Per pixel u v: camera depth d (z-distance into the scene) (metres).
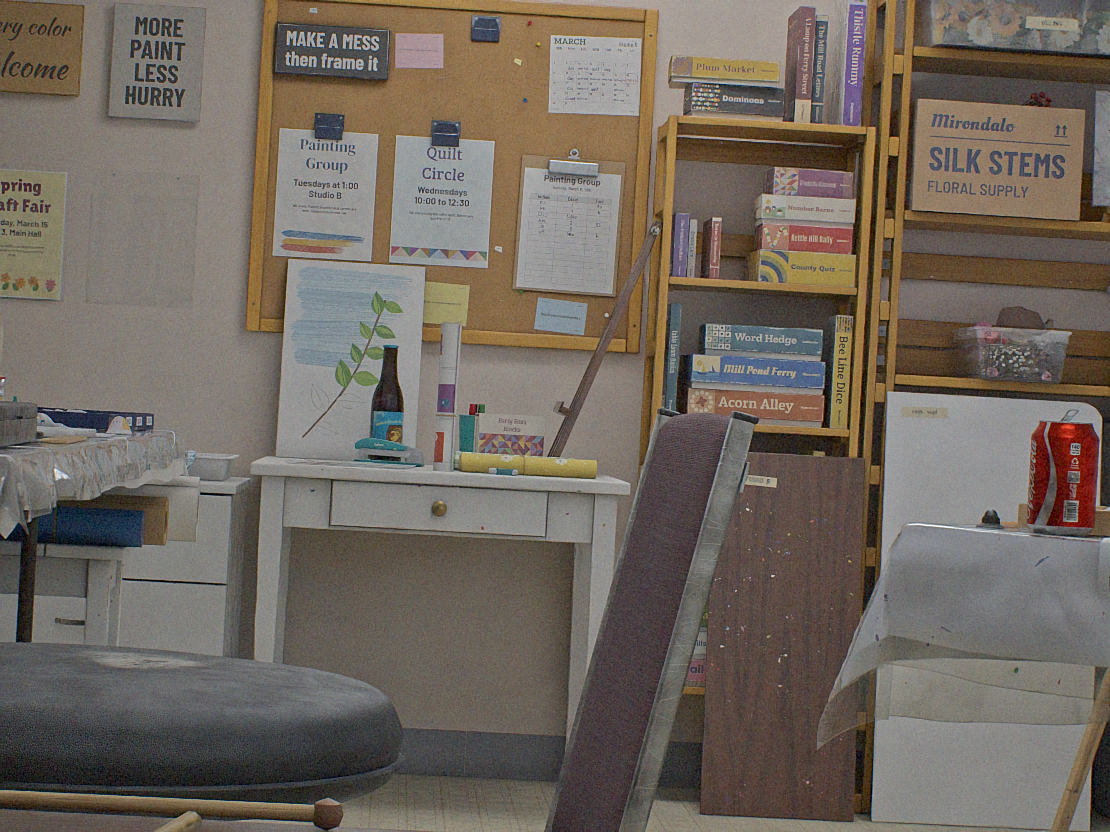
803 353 6.074
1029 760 5.995
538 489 5.685
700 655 6.069
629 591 2.309
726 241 6.321
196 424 6.294
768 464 6.050
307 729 1.429
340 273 6.285
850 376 6.323
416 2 6.294
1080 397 6.397
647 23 6.321
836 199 6.083
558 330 6.321
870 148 6.068
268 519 5.679
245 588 6.301
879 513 6.073
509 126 6.313
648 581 2.228
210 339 6.295
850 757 5.964
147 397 6.288
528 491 5.700
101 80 6.280
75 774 1.363
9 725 1.365
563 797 2.378
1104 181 6.165
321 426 6.218
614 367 6.342
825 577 6.020
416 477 5.671
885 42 6.078
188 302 6.292
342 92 6.294
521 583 6.333
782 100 6.091
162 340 6.289
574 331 6.322
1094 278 6.371
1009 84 6.386
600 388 6.341
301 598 6.308
